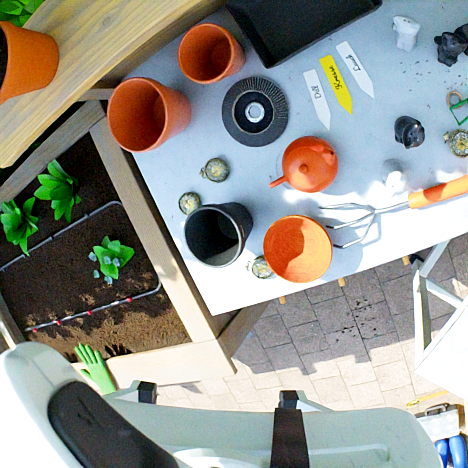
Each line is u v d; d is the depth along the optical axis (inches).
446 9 17.77
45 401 2.16
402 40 18.21
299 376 70.45
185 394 85.47
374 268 58.44
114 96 24.50
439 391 58.63
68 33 14.70
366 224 24.36
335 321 63.94
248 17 23.29
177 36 25.74
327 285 62.72
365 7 20.01
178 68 26.67
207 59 24.91
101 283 43.38
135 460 2.41
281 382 72.70
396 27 16.77
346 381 66.42
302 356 68.82
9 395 1.99
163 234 34.24
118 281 41.82
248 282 29.45
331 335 65.03
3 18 20.90
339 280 29.38
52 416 2.08
